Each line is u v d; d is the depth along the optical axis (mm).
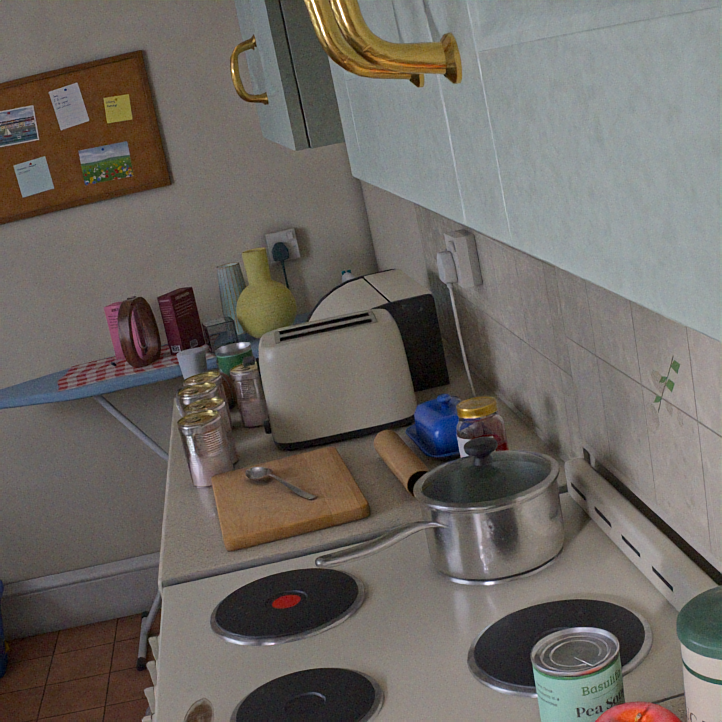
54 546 3518
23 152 3240
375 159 721
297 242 3408
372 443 1897
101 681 3160
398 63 428
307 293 3445
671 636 1110
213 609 1401
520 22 353
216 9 3230
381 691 1123
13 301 3340
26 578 3530
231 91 3288
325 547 1525
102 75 3222
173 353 3160
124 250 3349
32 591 3520
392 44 428
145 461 3495
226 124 3307
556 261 363
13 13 3158
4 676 3292
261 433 2083
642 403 1239
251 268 3098
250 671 1225
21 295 3339
